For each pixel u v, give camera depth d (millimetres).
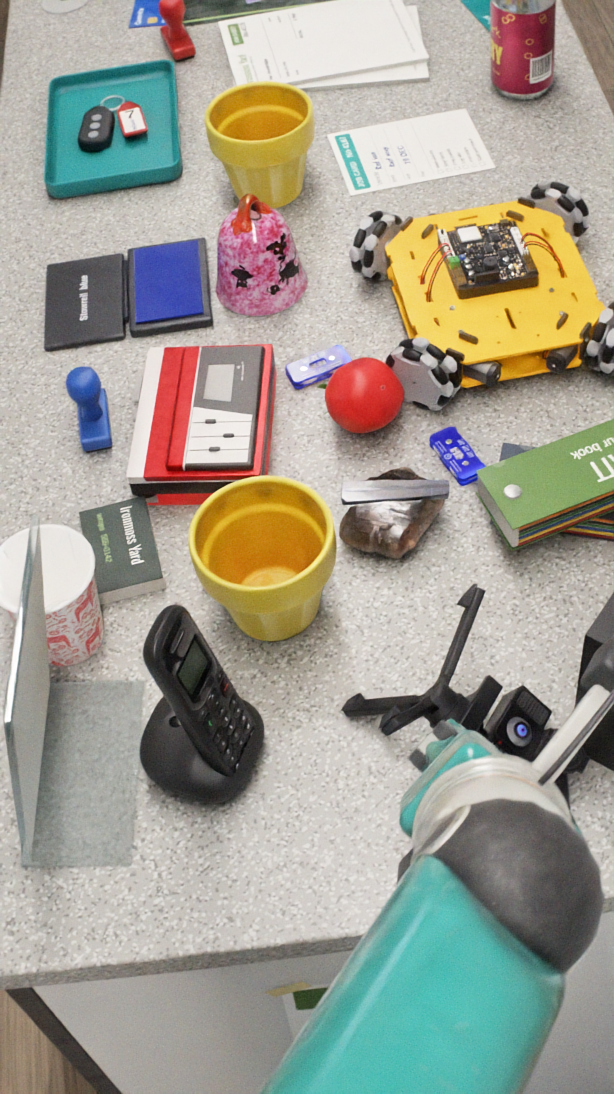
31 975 903
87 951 905
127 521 1104
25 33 1585
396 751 976
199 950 899
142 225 1344
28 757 889
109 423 1170
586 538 1071
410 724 988
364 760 974
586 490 1029
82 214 1364
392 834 938
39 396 1216
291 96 1309
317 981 1024
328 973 1011
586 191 1318
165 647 849
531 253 1202
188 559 1094
